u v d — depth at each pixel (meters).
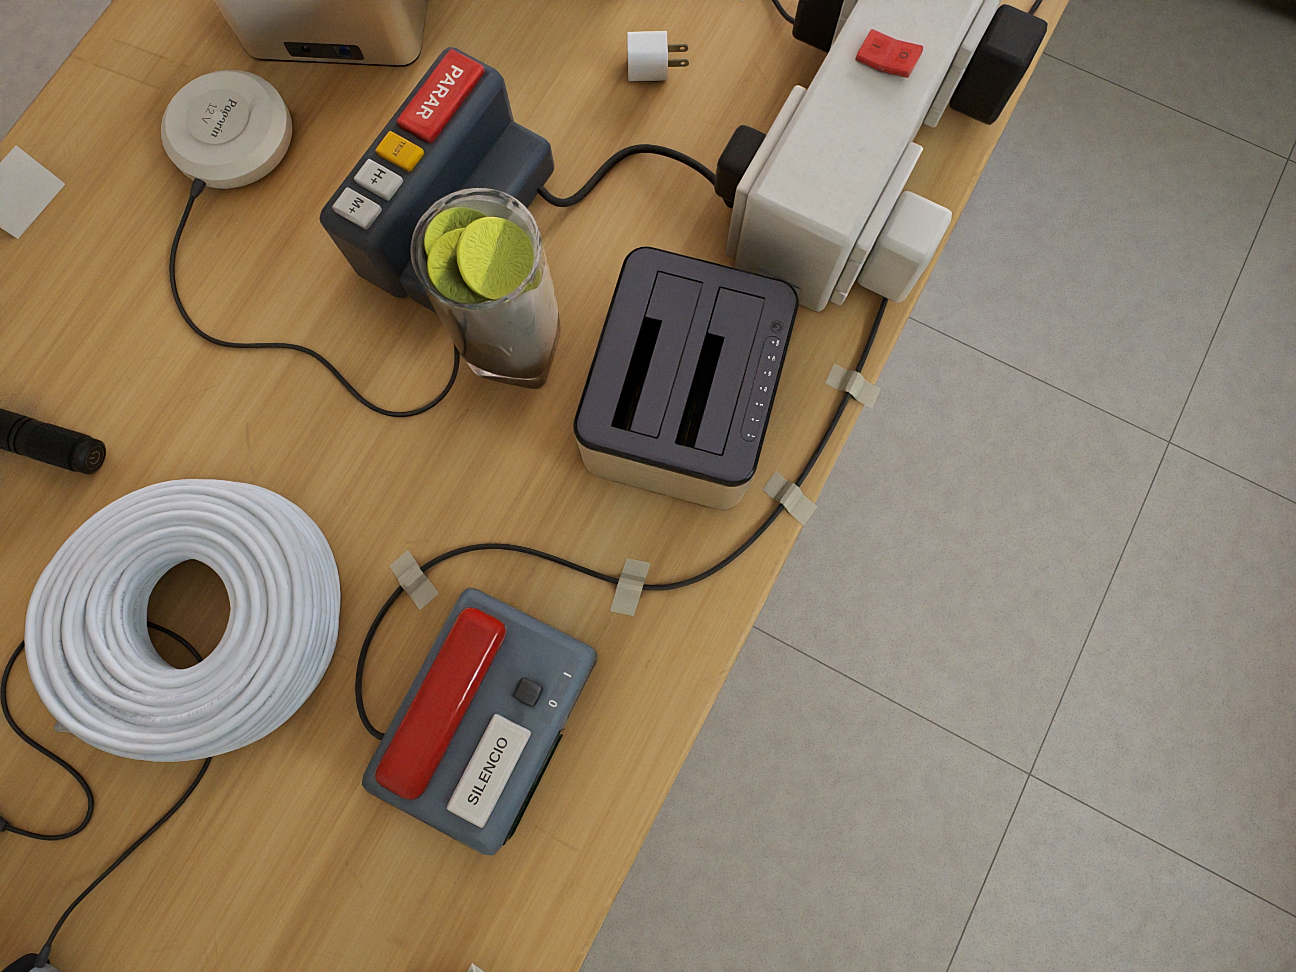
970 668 1.374
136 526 0.519
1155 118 1.591
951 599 1.399
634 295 0.529
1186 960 1.279
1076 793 1.332
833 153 0.525
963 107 0.621
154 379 0.601
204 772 0.541
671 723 0.548
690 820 1.326
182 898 0.527
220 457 0.588
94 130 0.645
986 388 1.478
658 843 1.319
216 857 0.532
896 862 1.311
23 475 0.586
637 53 0.625
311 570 0.524
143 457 0.588
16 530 0.578
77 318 0.611
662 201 0.629
